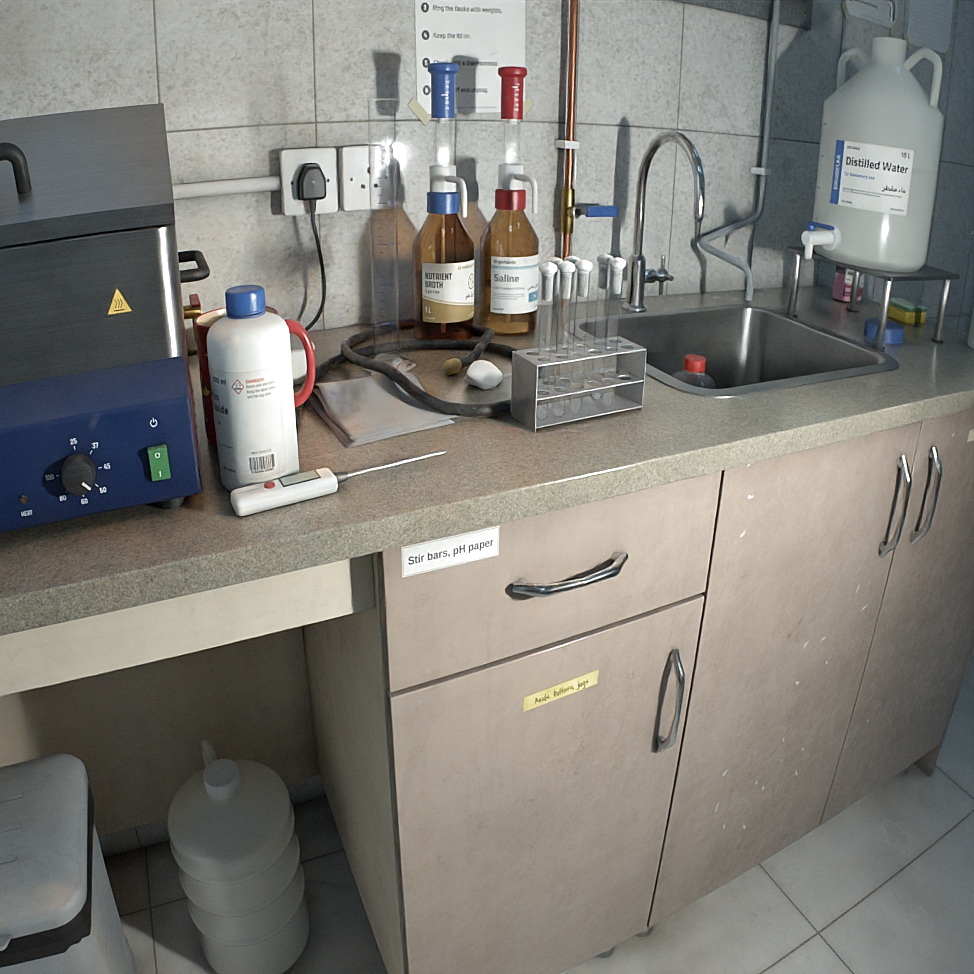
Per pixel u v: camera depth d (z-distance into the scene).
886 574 1.168
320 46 1.089
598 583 0.865
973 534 1.285
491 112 1.246
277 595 0.722
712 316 1.423
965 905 1.287
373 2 1.099
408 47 1.149
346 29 1.097
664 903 1.202
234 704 1.369
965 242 1.974
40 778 0.989
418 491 0.725
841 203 1.222
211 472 0.755
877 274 1.198
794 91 1.516
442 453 0.784
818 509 1.015
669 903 1.210
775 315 1.413
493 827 0.932
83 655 0.650
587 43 1.278
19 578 0.570
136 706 1.278
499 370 1.058
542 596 0.797
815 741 1.245
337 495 0.714
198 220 1.100
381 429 0.847
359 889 1.259
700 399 0.971
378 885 1.057
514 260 1.165
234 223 1.126
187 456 0.660
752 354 1.476
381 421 0.869
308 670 1.398
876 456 1.042
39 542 0.622
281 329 0.682
